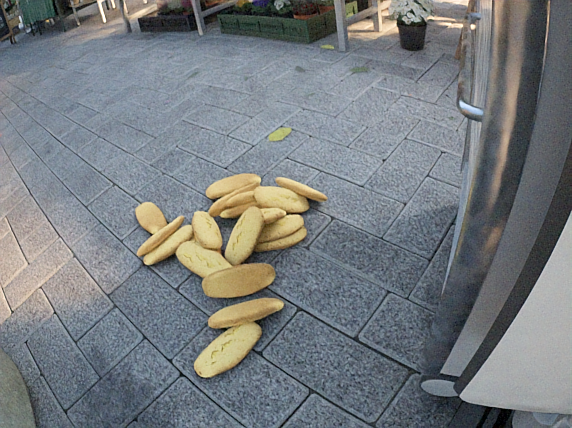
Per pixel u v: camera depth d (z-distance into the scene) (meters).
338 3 1.306
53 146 1.267
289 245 0.732
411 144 0.930
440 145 0.910
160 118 1.235
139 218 0.834
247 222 0.683
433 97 1.093
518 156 0.196
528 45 0.151
